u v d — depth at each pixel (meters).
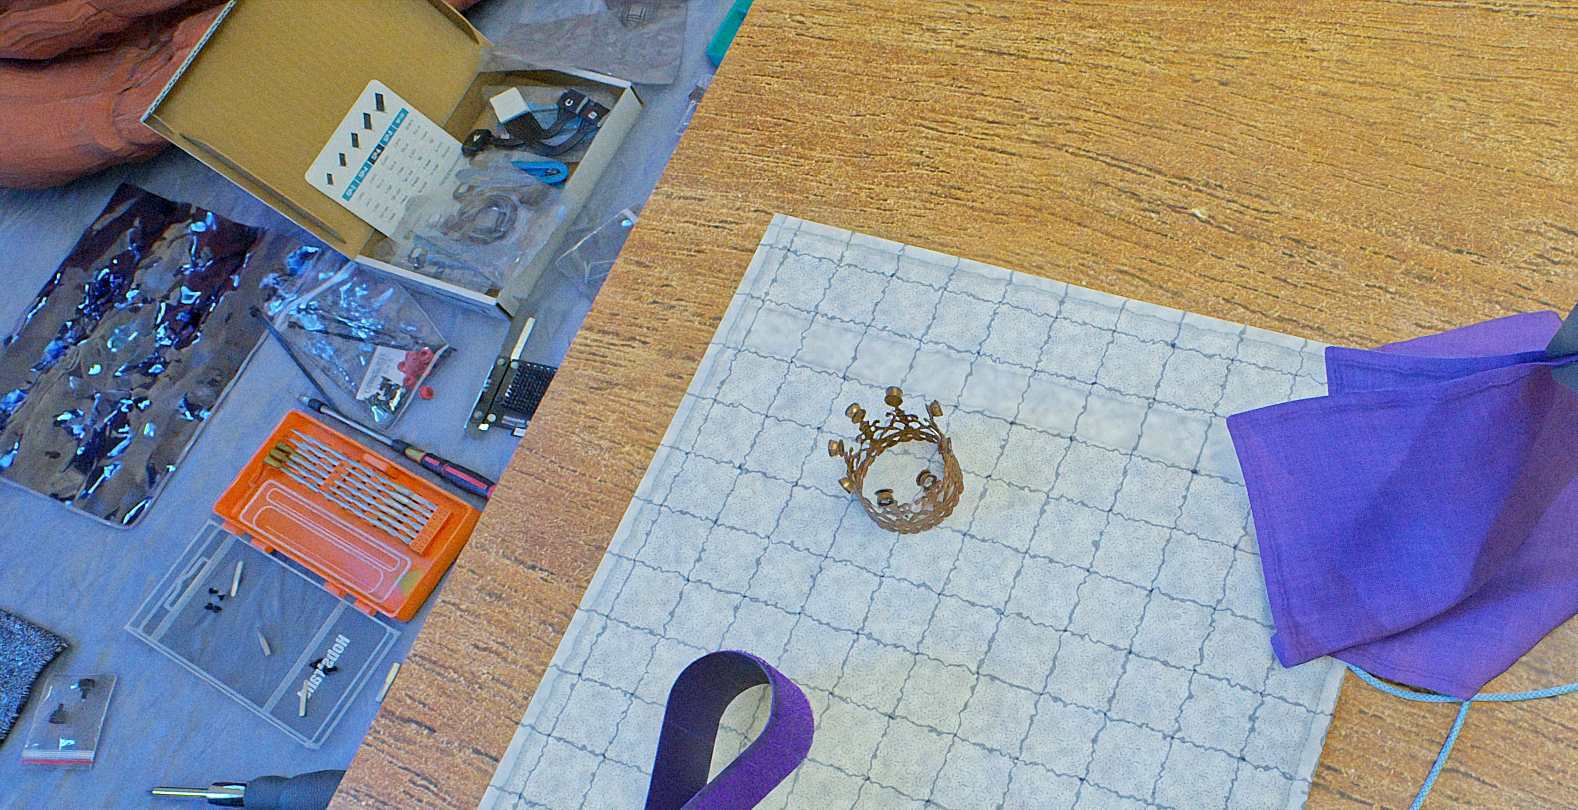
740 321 0.584
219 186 0.994
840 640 0.519
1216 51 0.606
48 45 0.922
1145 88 0.603
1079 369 0.550
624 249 0.612
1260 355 0.540
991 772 0.491
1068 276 0.571
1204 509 0.518
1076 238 0.577
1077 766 0.487
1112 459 0.532
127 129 0.943
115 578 0.873
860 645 0.517
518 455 0.577
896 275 0.581
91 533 0.890
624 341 0.592
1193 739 0.484
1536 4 0.590
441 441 0.877
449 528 0.848
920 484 0.497
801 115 0.627
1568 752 0.466
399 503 0.843
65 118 0.939
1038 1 0.632
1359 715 0.481
